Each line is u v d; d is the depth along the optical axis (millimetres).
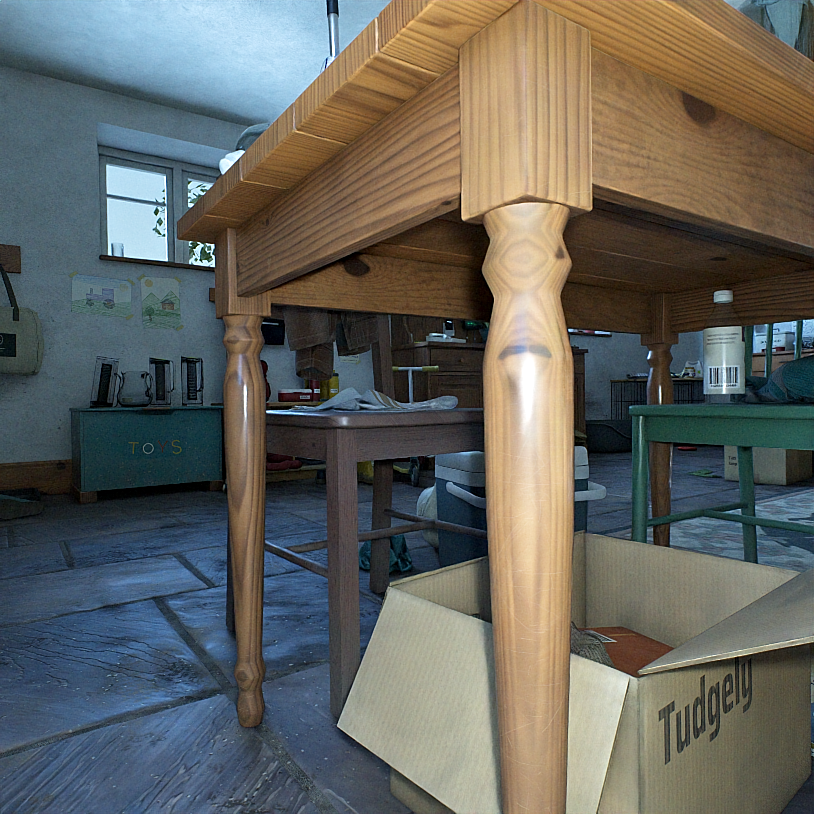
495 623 405
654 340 1444
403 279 1042
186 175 3900
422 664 622
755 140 546
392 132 507
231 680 1025
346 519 894
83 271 3262
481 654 580
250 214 783
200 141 3614
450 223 837
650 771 482
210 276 3648
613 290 1368
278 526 2271
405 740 591
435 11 378
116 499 2974
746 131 537
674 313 1434
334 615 898
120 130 3411
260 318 873
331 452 901
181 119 3552
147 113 3446
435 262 1076
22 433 3105
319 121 525
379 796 717
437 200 458
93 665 1088
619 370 5892
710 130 504
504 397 388
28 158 3119
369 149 539
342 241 584
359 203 555
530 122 366
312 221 638
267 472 3471
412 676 623
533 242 382
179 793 727
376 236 544
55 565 1770
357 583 904
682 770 517
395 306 1032
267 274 747
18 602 1446
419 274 1061
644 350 6122
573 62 389
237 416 853
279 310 1297
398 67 442
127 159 3696
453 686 584
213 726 876
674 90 474
